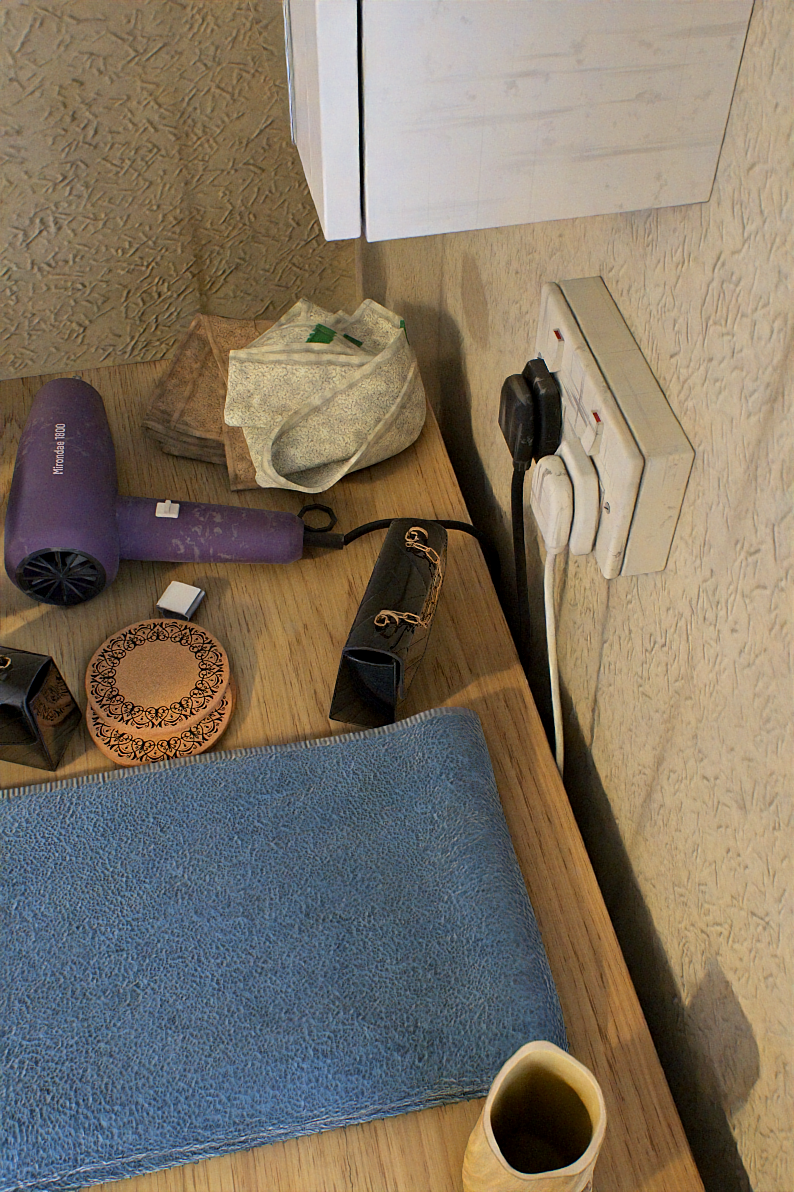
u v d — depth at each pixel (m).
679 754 0.689
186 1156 0.668
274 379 0.994
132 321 1.424
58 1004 0.707
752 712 0.583
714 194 0.536
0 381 1.086
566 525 0.652
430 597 0.840
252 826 0.781
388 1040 0.693
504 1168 0.555
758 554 0.549
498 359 0.943
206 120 1.310
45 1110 0.667
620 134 0.507
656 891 0.767
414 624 0.803
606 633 0.785
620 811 0.816
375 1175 0.668
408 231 0.521
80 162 1.256
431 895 0.750
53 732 0.810
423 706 0.866
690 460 0.602
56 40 1.161
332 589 0.934
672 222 0.585
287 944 0.731
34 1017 0.702
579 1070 0.584
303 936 0.734
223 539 0.915
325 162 0.490
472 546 0.963
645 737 0.742
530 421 0.685
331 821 0.784
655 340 0.628
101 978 0.717
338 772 0.804
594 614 0.804
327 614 0.919
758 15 0.475
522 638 0.873
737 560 0.572
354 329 1.044
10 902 0.747
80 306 1.369
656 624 0.692
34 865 0.762
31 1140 0.659
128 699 0.852
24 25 1.134
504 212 0.524
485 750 0.818
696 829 0.681
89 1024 0.699
